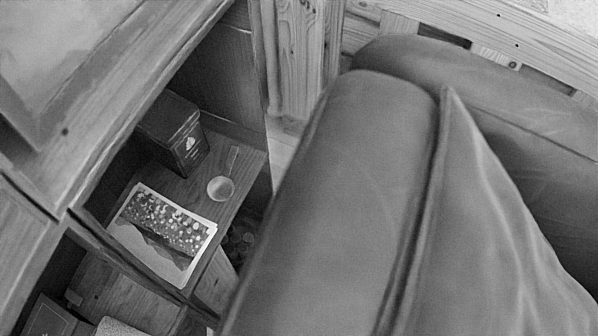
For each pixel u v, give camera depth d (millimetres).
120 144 299
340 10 827
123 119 296
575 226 342
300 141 251
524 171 311
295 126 1078
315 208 212
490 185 247
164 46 320
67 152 273
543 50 566
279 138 1124
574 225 341
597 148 274
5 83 231
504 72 290
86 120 286
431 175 236
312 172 224
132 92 298
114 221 604
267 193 819
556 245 384
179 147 580
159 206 618
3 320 216
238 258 949
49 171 265
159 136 550
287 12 754
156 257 579
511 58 614
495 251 219
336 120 240
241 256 937
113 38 302
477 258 210
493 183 250
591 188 294
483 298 203
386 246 208
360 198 215
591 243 355
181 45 332
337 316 187
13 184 236
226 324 192
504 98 281
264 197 844
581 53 530
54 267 512
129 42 316
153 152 627
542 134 283
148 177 646
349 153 227
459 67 286
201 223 606
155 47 320
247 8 414
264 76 1099
